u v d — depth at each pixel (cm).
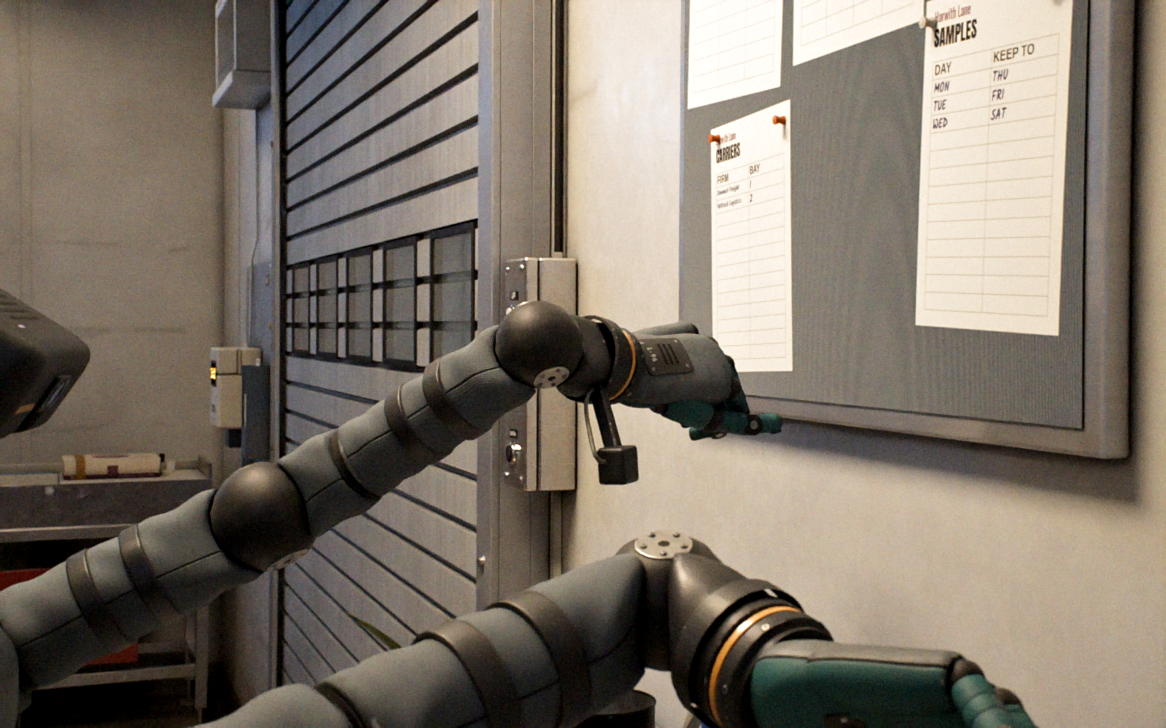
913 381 116.4
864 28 123.5
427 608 251.1
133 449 588.0
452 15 236.6
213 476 597.5
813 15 131.7
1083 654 101.5
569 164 201.0
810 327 132.0
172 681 592.6
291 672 389.2
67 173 580.2
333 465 113.1
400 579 274.1
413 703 60.0
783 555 142.0
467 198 228.1
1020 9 104.0
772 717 61.3
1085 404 97.7
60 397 101.4
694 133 156.0
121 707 577.0
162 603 112.5
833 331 128.2
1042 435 101.8
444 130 241.4
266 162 481.6
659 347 116.9
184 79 593.5
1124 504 97.6
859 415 124.3
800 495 138.8
